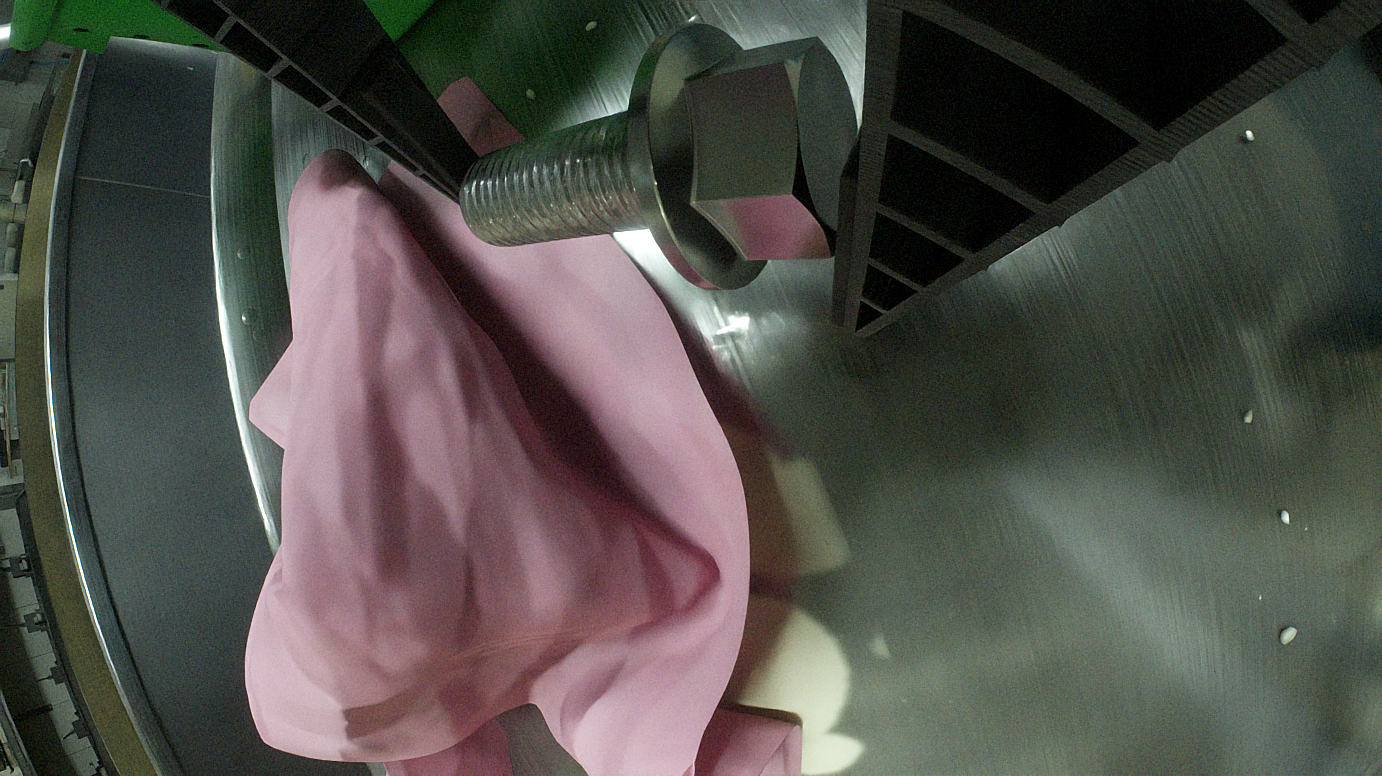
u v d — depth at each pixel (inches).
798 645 5.43
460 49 6.56
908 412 5.02
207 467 25.11
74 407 17.19
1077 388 4.49
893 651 5.15
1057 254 4.48
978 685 4.87
